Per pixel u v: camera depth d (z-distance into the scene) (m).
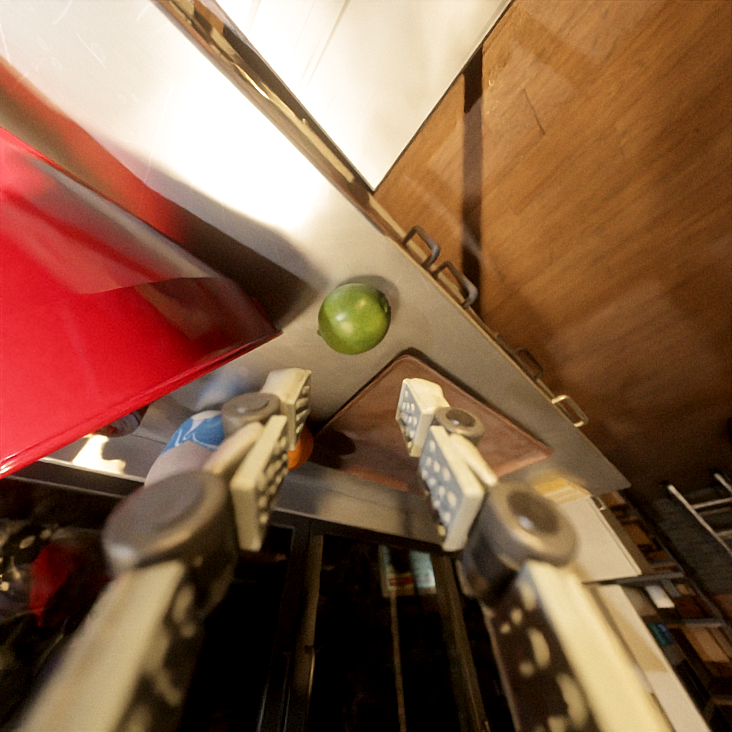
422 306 0.240
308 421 0.367
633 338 1.336
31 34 0.125
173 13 0.127
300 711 0.439
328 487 0.542
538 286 1.109
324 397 0.330
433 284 0.226
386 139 0.151
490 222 0.925
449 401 0.338
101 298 0.093
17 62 0.131
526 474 0.525
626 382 1.586
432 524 0.715
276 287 0.222
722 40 0.647
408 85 0.136
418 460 0.458
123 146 0.155
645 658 0.965
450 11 0.120
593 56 0.658
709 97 0.718
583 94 0.706
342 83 0.135
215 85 0.139
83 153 0.157
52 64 0.132
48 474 0.407
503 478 0.536
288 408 0.061
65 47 0.129
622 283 1.112
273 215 0.183
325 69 0.131
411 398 0.074
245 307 0.150
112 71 0.134
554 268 1.055
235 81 0.139
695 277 1.103
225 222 0.186
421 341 0.269
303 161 0.163
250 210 0.181
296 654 0.480
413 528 0.655
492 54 0.651
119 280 0.099
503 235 0.958
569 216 0.920
